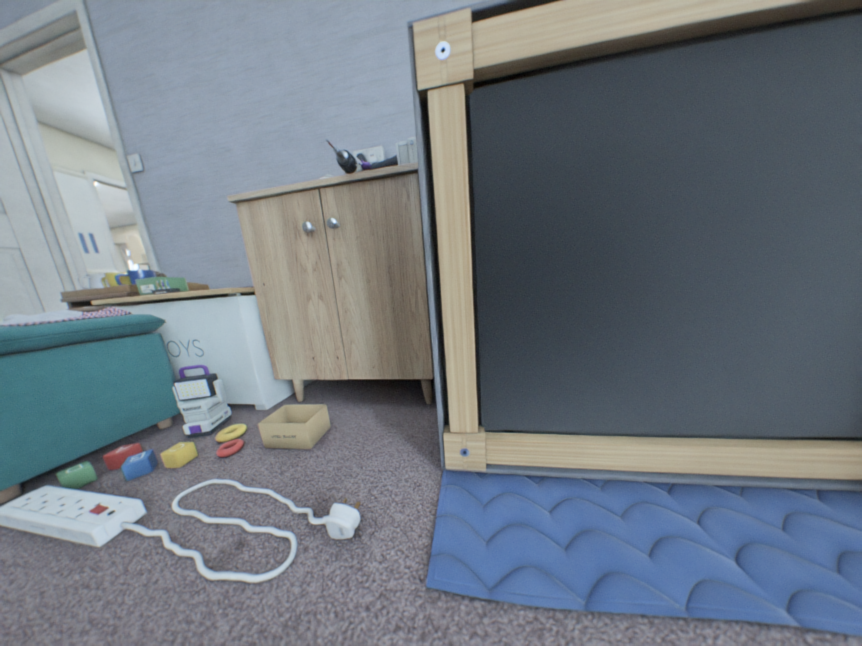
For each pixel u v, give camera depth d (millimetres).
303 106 1023
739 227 339
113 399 628
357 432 661
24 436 498
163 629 279
